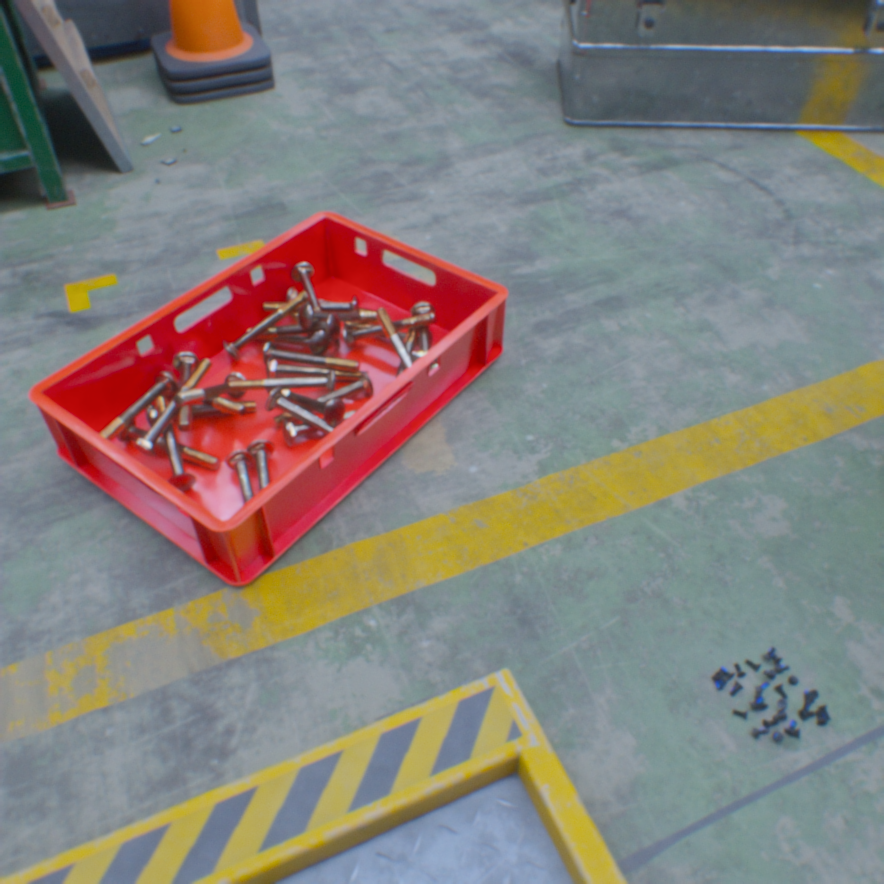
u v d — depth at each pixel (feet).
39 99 5.769
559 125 6.351
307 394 4.203
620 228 5.322
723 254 5.113
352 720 3.000
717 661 3.166
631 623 3.283
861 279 4.928
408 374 3.713
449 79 6.950
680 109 6.204
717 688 3.078
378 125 6.350
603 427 4.054
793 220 5.390
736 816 2.765
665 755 2.910
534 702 3.049
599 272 4.978
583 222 5.373
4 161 5.193
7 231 5.296
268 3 8.234
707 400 4.189
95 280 4.915
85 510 3.686
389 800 2.521
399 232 5.288
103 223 5.363
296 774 2.575
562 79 6.699
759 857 2.676
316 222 4.623
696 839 2.714
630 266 5.022
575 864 2.408
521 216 5.424
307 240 4.624
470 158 5.980
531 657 3.178
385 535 3.587
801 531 3.605
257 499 3.201
